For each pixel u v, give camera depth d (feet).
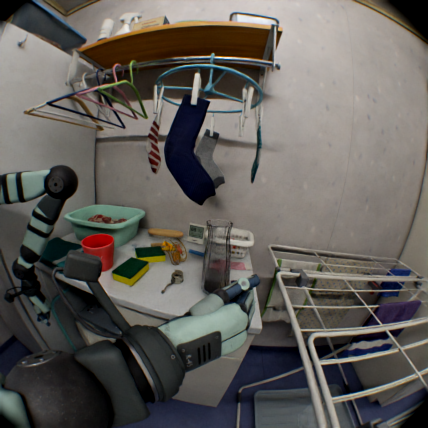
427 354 0.965
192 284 1.572
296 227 2.477
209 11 1.652
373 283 1.545
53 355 0.195
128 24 1.414
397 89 1.472
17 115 1.053
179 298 1.363
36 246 1.032
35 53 0.902
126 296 1.275
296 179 2.284
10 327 1.841
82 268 0.309
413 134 1.626
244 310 0.478
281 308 2.222
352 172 2.093
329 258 2.177
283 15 1.506
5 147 1.033
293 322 1.064
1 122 0.898
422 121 1.487
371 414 1.241
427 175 1.662
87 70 1.760
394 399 1.097
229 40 1.360
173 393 0.264
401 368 1.306
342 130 1.951
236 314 0.454
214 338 0.396
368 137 1.882
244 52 1.549
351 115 1.849
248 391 2.363
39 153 1.500
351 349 1.271
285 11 1.469
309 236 2.482
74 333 2.121
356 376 2.205
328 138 2.031
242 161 2.336
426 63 1.019
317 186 2.257
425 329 1.210
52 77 1.281
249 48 1.454
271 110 2.066
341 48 1.515
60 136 1.754
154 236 2.515
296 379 2.514
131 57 1.696
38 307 1.117
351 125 1.895
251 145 2.254
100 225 1.808
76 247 1.717
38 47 0.892
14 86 0.875
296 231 2.494
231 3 1.551
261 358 3.133
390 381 1.368
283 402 2.052
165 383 0.254
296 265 2.044
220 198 2.531
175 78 2.102
